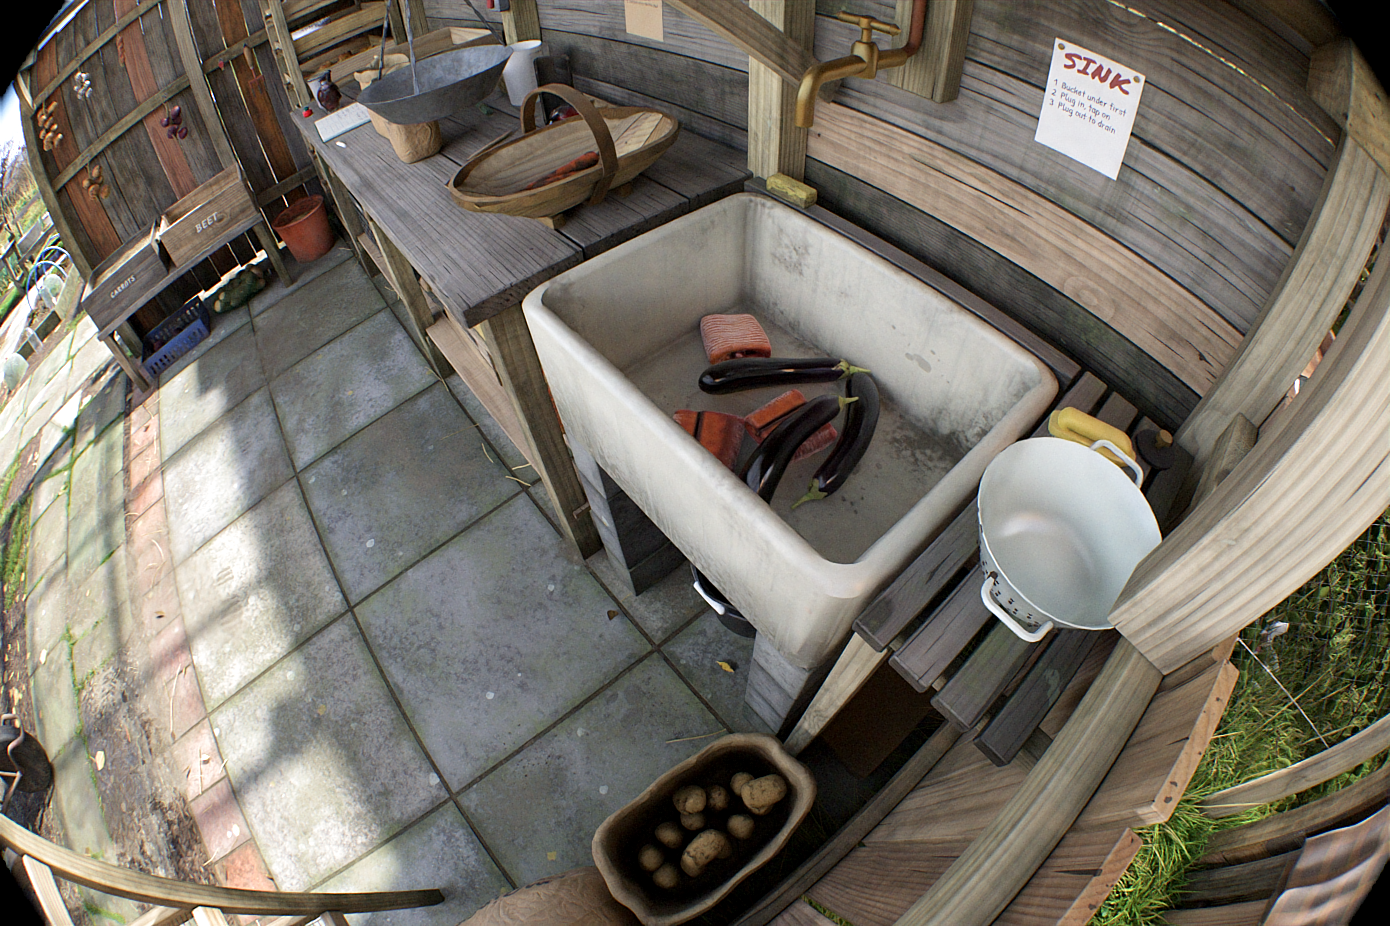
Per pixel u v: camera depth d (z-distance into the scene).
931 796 0.746
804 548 0.542
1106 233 0.608
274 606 1.427
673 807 1.141
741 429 0.873
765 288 1.024
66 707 1.147
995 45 0.554
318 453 1.743
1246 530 0.243
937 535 0.636
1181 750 0.246
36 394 2.237
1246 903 0.550
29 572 1.458
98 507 1.654
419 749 1.218
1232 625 0.274
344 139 1.277
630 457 0.758
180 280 2.238
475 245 0.861
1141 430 0.609
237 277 2.291
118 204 1.693
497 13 1.358
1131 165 0.516
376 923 0.962
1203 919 0.647
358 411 1.840
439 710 1.275
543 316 0.745
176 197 1.951
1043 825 0.303
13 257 4.079
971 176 0.718
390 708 1.274
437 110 0.771
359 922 0.957
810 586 0.536
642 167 0.877
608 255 0.819
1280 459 0.208
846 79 0.768
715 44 0.909
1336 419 0.165
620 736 1.243
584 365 0.698
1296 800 0.844
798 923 0.656
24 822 0.761
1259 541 0.236
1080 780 0.316
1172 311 0.579
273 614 1.412
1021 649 0.472
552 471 1.180
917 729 1.218
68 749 1.055
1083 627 0.381
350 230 2.087
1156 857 0.899
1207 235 0.481
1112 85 0.467
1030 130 0.600
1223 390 0.509
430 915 0.989
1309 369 0.605
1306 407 0.197
